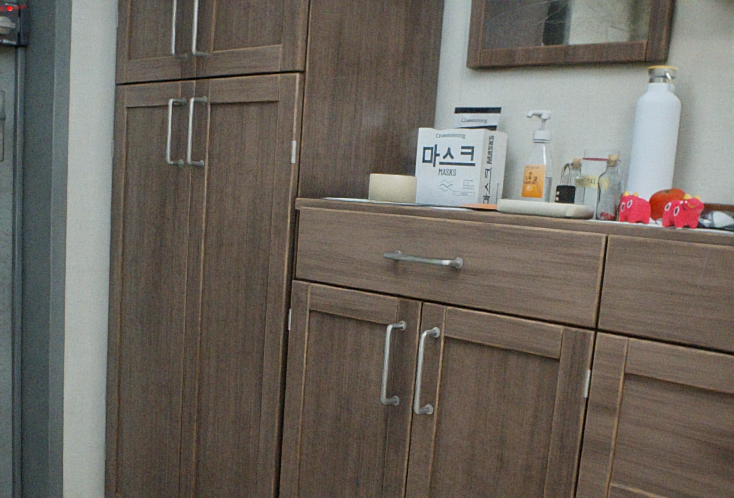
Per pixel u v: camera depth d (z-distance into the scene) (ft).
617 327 4.261
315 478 5.879
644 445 4.238
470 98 6.313
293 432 5.959
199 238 6.483
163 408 7.033
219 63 6.152
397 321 5.236
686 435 4.085
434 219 4.978
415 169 6.494
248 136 6.037
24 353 7.474
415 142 6.442
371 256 5.331
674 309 4.052
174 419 6.907
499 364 4.785
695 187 5.242
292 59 5.646
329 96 5.825
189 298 6.632
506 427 4.789
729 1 4.983
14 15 6.869
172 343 6.835
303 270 5.752
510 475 4.798
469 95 6.316
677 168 5.308
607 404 4.336
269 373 6.076
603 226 4.291
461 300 4.898
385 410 5.392
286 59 5.684
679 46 5.219
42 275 7.135
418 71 6.326
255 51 5.882
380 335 5.365
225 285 6.353
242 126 6.071
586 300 4.365
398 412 5.294
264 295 6.069
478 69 6.241
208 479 6.703
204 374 6.619
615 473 4.359
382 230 5.252
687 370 4.035
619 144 5.556
